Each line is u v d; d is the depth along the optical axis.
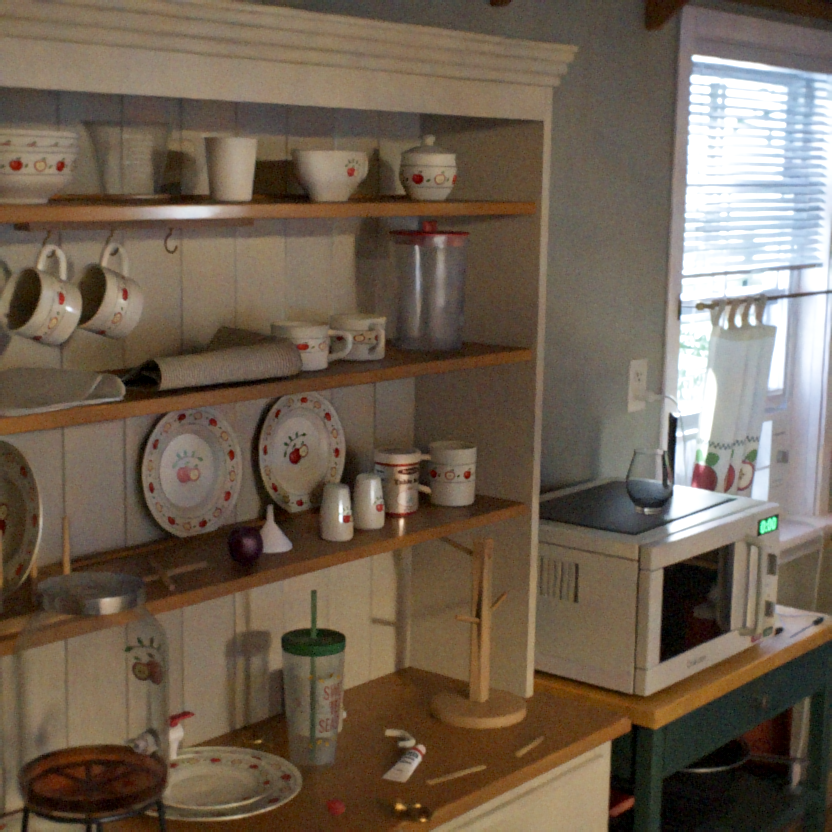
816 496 4.144
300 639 2.315
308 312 2.514
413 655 2.823
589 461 3.252
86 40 1.788
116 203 1.929
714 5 3.440
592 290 3.187
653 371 3.414
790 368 4.120
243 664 2.489
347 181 2.282
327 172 2.246
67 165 1.851
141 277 2.234
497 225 2.603
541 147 2.531
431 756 2.399
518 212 2.511
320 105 2.111
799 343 4.121
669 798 3.057
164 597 2.008
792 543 3.904
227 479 2.384
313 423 2.541
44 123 2.074
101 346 2.192
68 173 1.860
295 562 2.198
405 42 2.200
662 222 3.372
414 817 2.159
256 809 2.140
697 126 3.468
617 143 3.197
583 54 3.065
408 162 2.435
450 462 2.562
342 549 2.278
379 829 2.131
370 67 2.170
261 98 2.024
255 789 2.210
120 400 1.931
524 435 2.614
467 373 2.676
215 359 2.044
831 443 4.157
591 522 2.764
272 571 2.156
